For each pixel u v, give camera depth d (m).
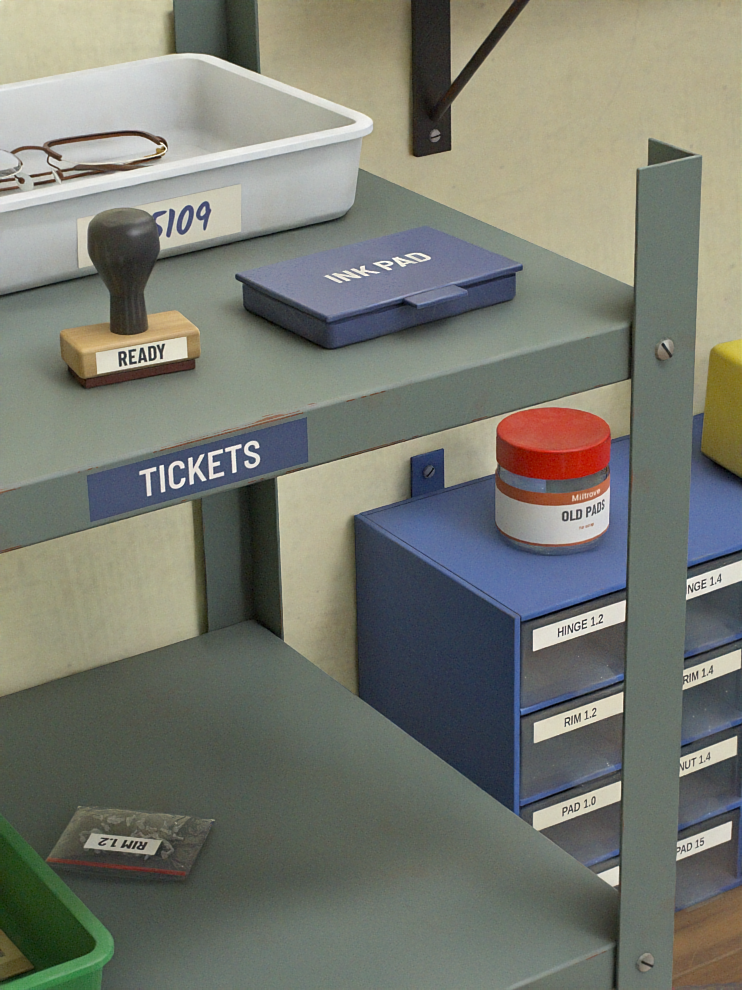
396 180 1.264
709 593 1.328
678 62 1.342
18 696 1.226
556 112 1.307
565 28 1.290
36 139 1.083
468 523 1.307
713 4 1.341
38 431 0.819
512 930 1.030
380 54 1.231
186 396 0.845
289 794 1.134
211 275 0.961
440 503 1.331
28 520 0.787
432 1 1.230
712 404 1.350
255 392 0.847
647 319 0.903
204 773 1.153
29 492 0.784
